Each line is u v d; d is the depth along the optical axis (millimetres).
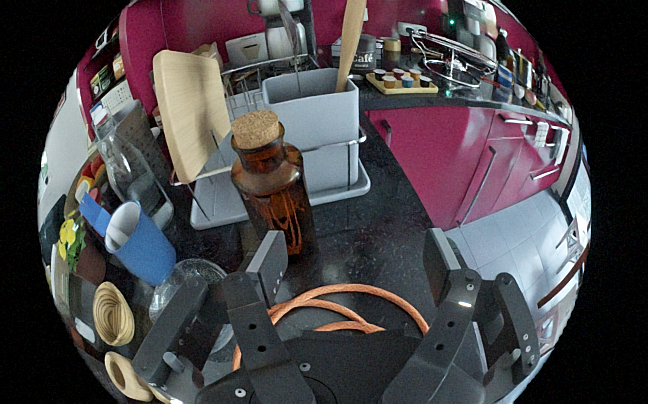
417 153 718
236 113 545
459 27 664
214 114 382
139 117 315
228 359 229
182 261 315
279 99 326
